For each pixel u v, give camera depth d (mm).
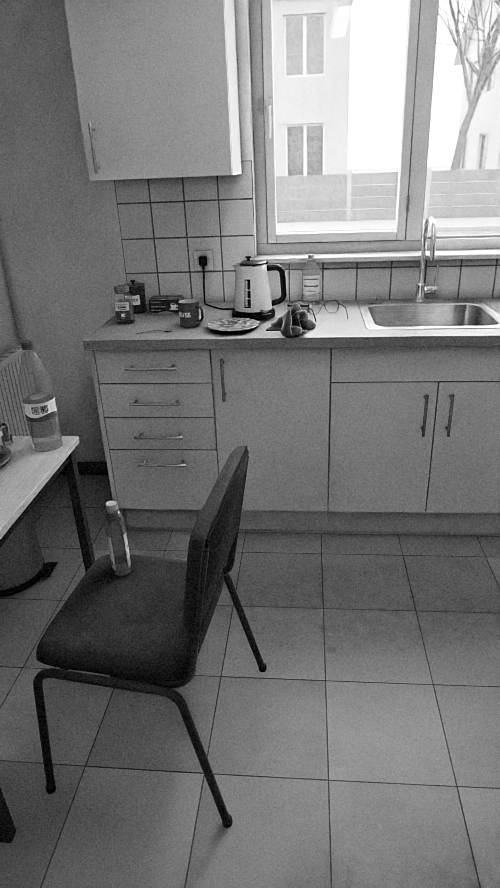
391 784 1521
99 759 1618
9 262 2702
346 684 1822
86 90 2079
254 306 2335
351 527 2551
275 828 1430
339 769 1565
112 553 1572
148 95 2069
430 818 1437
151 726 1710
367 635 2008
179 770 1580
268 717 1724
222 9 1941
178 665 1332
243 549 2487
